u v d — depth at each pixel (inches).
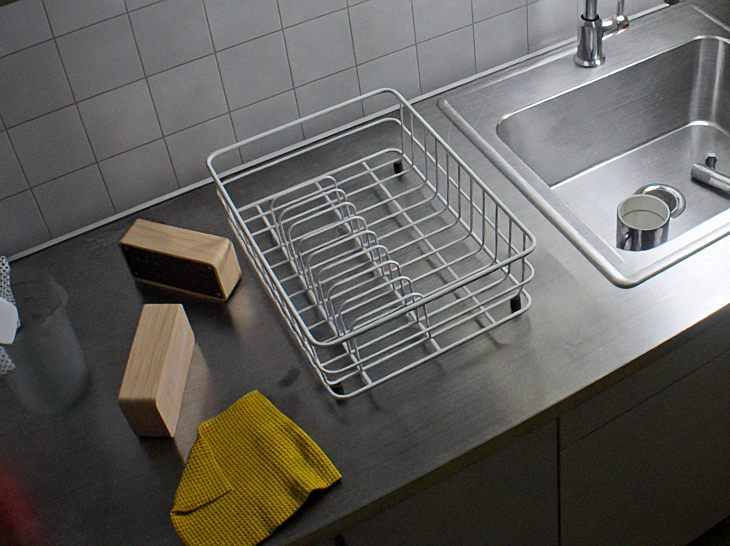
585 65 61.49
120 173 48.73
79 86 44.94
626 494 54.00
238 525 35.18
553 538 51.51
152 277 45.69
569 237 49.09
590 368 42.38
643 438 51.28
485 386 41.53
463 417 40.14
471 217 47.44
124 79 46.34
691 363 49.92
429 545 44.02
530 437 44.10
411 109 49.96
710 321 45.30
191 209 50.63
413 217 50.43
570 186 62.58
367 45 54.63
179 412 39.68
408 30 55.85
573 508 50.88
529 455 44.94
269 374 41.72
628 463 51.87
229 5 48.07
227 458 37.80
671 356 48.16
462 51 59.11
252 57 50.42
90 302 44.74
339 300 45.56
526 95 59.20
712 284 46.54
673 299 45.77
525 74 61.03
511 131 58.39
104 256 47.44
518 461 44.63
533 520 48.87
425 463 38.17
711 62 65.73
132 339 42.97
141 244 44.45
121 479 36.55
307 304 45.29
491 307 44.18
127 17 44.86
